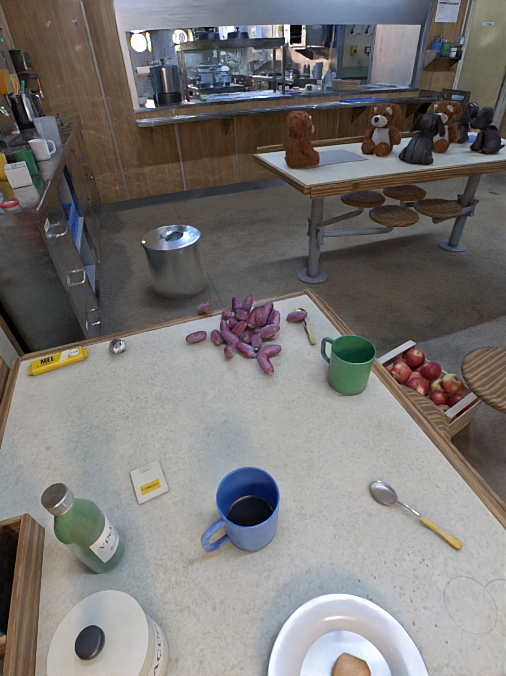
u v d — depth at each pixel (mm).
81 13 2641
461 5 3485
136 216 3504
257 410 646
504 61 4143
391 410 633
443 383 1395
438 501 502
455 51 3618
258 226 3175
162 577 442
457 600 408
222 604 417
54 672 294
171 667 372
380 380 691
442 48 3613
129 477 552
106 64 2894
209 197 3853
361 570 440
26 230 1149
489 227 3008
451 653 369
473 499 501
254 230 3109
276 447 585
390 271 2477
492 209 3330
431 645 376
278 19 3139
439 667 361
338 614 389
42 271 1247
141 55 10069
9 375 741
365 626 381
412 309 2120
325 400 657
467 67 4624
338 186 1682
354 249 2757
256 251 2791
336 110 3758
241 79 7746
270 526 428
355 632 384
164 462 571
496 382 1063
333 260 2630
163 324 858
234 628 398
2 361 738
